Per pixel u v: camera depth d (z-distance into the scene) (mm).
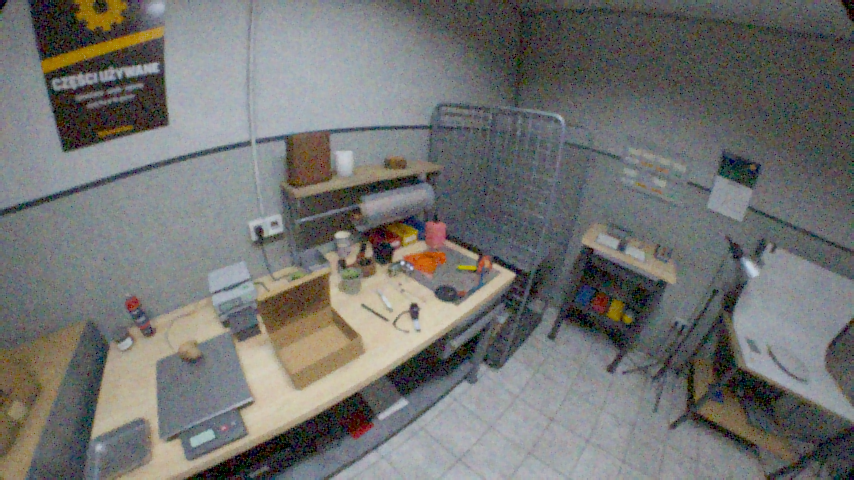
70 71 276
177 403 452
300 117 988
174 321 759
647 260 1350
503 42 1665
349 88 1084
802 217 632
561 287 2308
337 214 1327
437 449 1221
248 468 720
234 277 863
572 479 966
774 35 469
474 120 1790
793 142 589
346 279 1039
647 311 1351
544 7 1456
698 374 1177
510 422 1369
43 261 350
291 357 744
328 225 1312
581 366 1728
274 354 744
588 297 1855
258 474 769
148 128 550
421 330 916
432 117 1513
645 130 1374
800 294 662
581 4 1227
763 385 875
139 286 679
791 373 533
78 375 351
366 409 1254
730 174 970
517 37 1754
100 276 537
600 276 1984
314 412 611
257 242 1061
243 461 823
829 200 483
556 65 1681
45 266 358
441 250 1440
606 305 1764
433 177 1620
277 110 903
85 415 312
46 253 357
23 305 300
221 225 909
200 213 823
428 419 1403
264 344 773
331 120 1097
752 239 933
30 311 320
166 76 524
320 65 937
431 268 1256
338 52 960
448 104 1331
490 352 1713
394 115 1325
